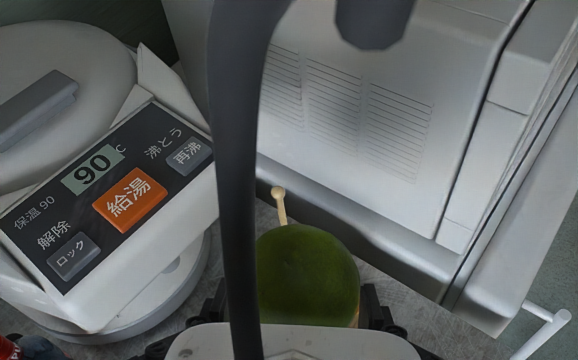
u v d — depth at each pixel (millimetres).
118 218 255
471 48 299
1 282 263
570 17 299
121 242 251
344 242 561
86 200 269
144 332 467
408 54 332
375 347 192
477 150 357
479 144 352
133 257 253
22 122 272
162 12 666
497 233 504
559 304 1285
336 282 252
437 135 371
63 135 303
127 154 286
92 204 263
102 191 272
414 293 466
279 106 469
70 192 274
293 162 533
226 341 194
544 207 512
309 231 269
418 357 191
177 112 309
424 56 325
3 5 491
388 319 249
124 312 422
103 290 247
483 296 465
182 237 279
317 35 371
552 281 1322
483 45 293
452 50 308
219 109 54
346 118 420
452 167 387
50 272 245
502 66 295
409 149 401
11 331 480
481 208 401
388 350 191
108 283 247
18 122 271
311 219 572
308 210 560
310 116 452
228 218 78
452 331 442
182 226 273
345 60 372
